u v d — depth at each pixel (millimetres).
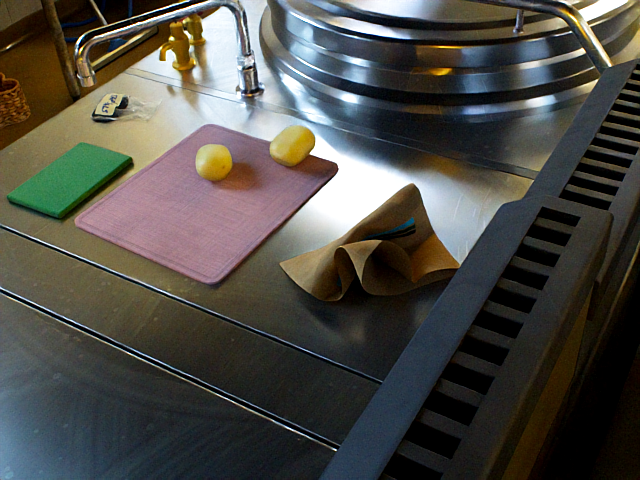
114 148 1146
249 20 1463
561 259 515
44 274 936
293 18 1207
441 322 493
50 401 784
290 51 1274
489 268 520
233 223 983
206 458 720
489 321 489
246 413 757
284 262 921
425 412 429
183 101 1241
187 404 770
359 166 1069
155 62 1353
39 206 1030
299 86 1241
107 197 1044
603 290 636
